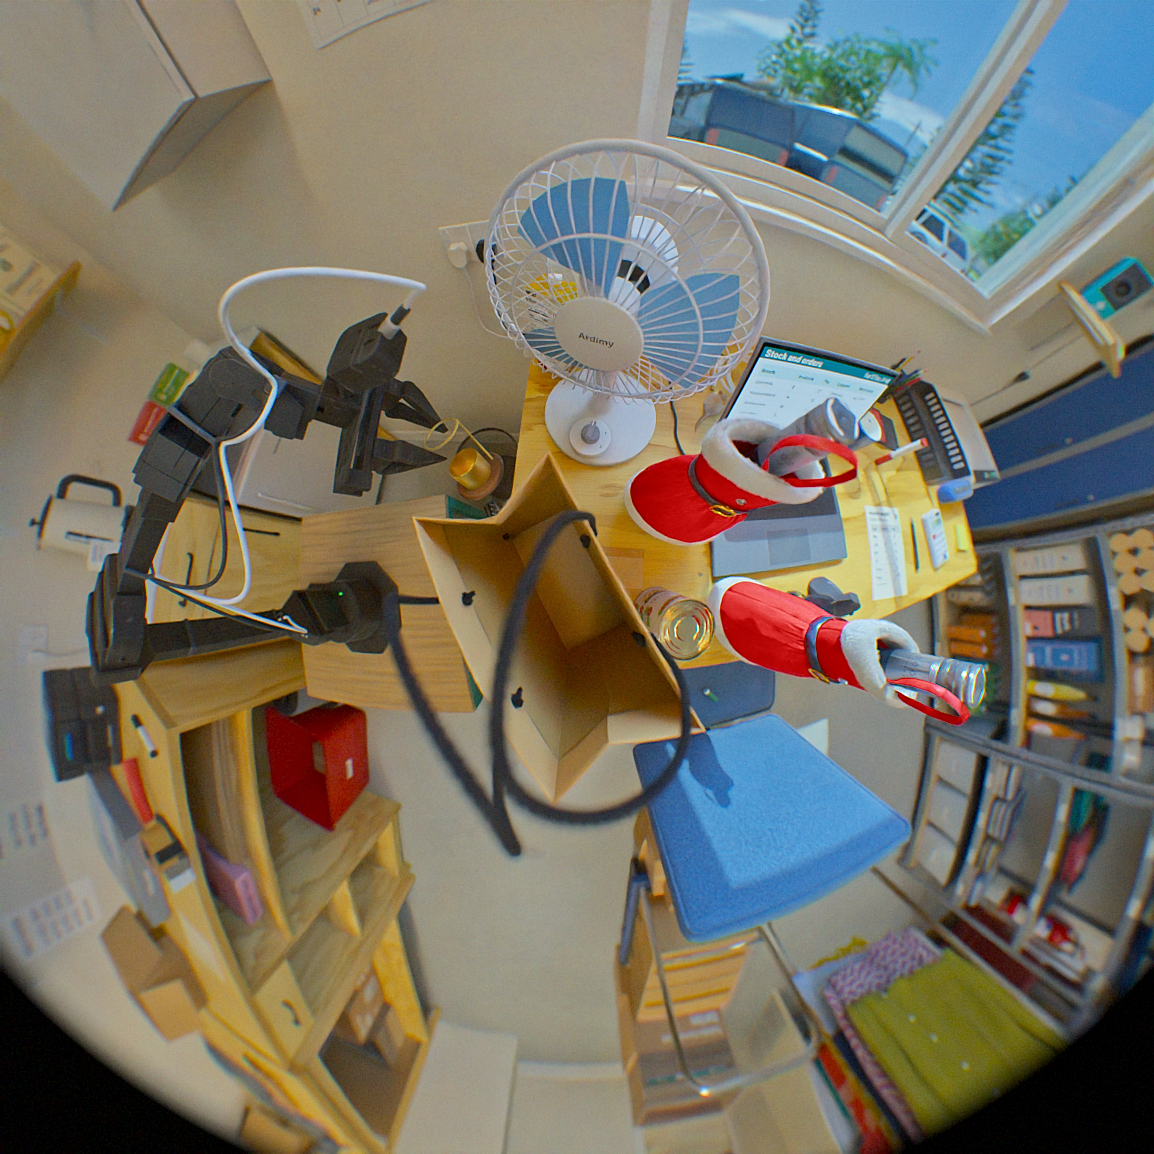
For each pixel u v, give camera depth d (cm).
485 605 18.1
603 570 27.1
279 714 46.8
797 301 43.4
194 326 38.4
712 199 28.1
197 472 8.5
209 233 20.1
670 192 10.2
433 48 11.0
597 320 18.5
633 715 12.2
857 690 70.2
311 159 18.6
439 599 12.6
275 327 49.2
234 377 9.9
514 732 10.3
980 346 31.7
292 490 64.4
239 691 24.9
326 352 62.7
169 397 33.4
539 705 15.3
